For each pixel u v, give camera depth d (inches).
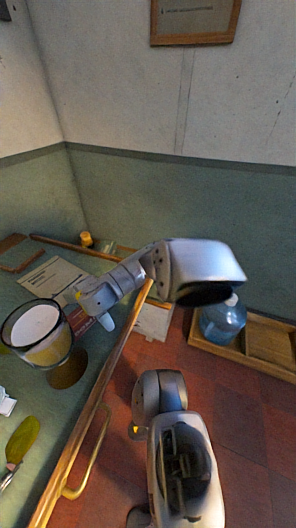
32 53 29.37
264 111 25.90
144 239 47.61
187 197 36.75
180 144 31.33
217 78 25.41
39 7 27.17
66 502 29.86
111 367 17.07
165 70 26.58
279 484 31.79
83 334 19.48
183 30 23.67
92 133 35.18
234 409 38.25
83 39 27.57
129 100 30.06
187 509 10.33
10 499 12.14
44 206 37.03
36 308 13.11
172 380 17.74
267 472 32.62
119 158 36.39
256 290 46.09
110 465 32.51
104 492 30.55
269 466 33.11
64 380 15.96
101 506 29.64
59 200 40.24
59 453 13.51
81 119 34.31
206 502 10.51
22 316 12.75
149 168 35.64
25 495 12.25
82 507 29.55
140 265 14.26
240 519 29.24
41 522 11.33
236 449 34.32
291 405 39.20
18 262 27.13
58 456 13.41
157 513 11.29
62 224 42.67
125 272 13.57
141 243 48.87
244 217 35.62
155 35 24.52
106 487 30.90
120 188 40.48
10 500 12.11
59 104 34.03
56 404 15.40
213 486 10.90
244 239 38.49
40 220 36.90
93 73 29.55
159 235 45.14
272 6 20.97
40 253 27.90
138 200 40.87
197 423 13.99
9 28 26.13
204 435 13.56
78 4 25.66
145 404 16.80
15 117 28.87
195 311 49.25
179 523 11.03
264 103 25.45
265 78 24.11
